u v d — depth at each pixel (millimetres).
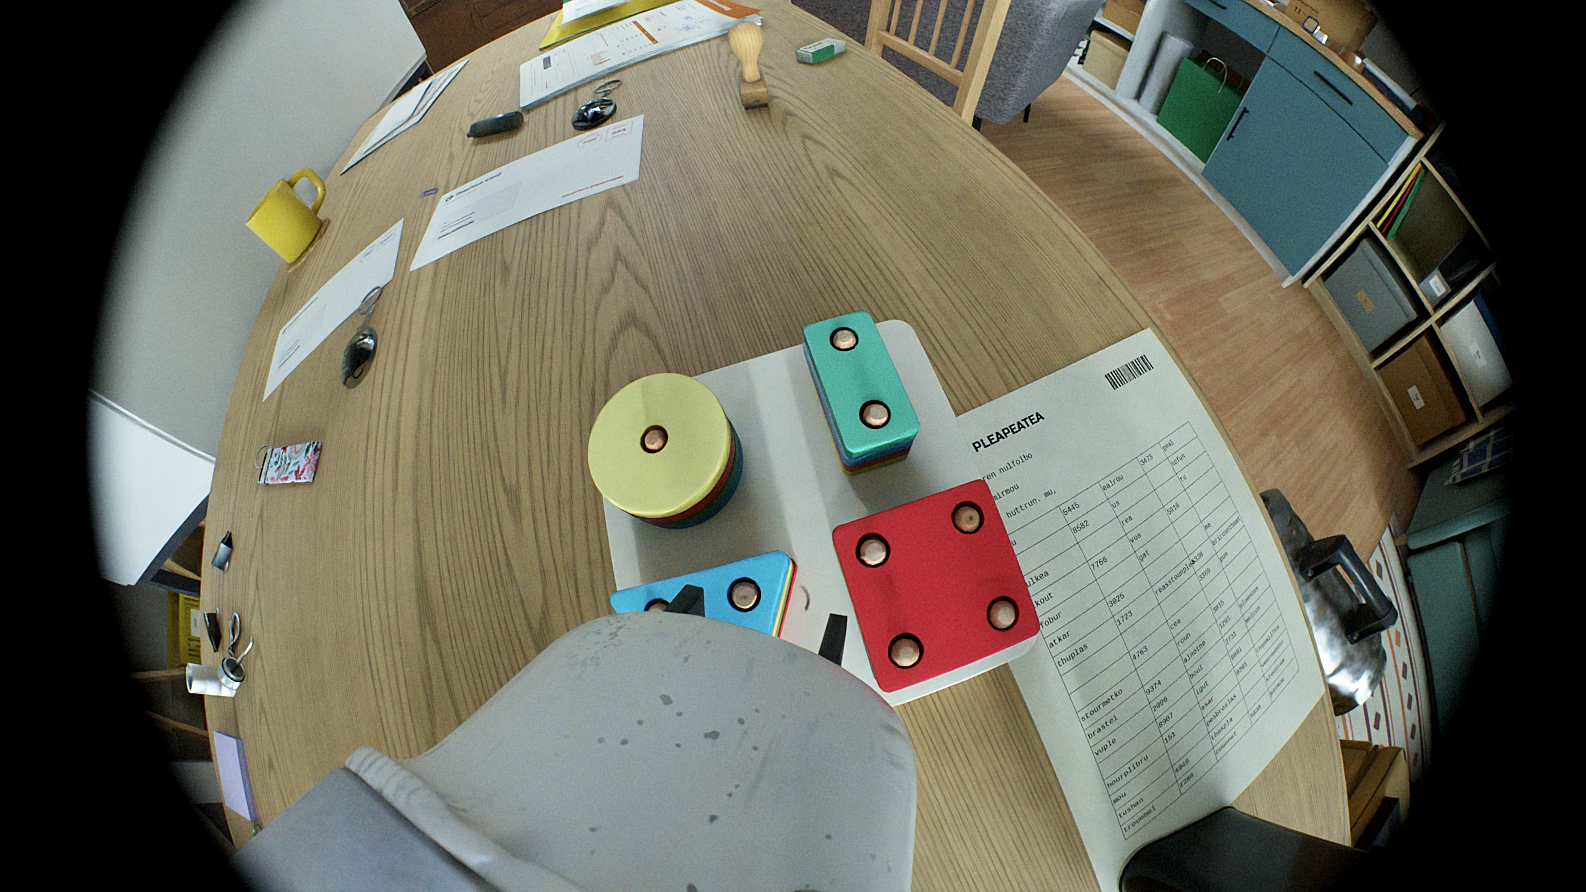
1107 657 148
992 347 207
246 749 126
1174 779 121
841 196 256
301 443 224
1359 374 932
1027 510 176
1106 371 198
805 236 243
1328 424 881
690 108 319
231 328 291
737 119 304
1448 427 554
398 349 245
